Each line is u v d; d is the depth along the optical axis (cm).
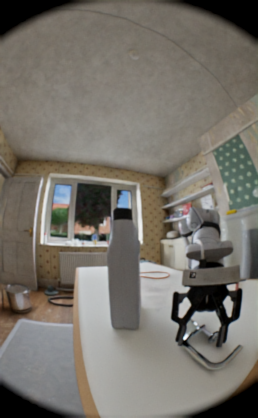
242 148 96.7
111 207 262.4
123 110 125.5
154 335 14.9
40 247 174.5
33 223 161.8
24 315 67.6
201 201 203.8
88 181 254.8
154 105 116.4
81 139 171.8
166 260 238.4
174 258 216.5
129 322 17.6
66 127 141.3
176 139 176.2
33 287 135.2
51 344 44.1
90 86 86.0
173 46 35.1
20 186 164.8
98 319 20.9
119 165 257.8
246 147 90.8
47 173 206.6
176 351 9.5
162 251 253.7
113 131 162.5
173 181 281.7
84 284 44.3
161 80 79.9
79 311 23.4
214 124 127.8
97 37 27.8
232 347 5.2
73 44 29.8
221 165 132.2
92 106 114.7
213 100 88.6
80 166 236.6
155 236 264.4
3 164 132.8
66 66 53.6
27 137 136.2
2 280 114.3
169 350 10.1
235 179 113.4
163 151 210.7
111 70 69.2
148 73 72.9
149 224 265.5
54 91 79.9
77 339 12.9
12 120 92.7
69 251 193.5
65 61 47.2
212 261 18.0
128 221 23.2
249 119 73.4
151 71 70.0
